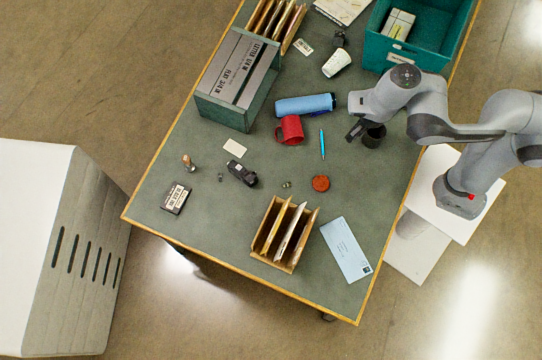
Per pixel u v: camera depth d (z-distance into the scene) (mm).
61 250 1899
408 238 2588
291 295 1783
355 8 2169
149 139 2876
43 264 1772
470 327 2489
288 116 1926
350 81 2059
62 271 1925
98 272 2291
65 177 1872
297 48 2117
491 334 2475
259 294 2571
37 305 1758
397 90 1124
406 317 2513
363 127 1334
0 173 1885
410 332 2489
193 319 2539
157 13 3163
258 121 2011
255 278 1806
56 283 1886
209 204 1902
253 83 1864
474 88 2926
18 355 1686
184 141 1991
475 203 1891
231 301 2563
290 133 1904
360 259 1813
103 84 3005
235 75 1878
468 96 2910
